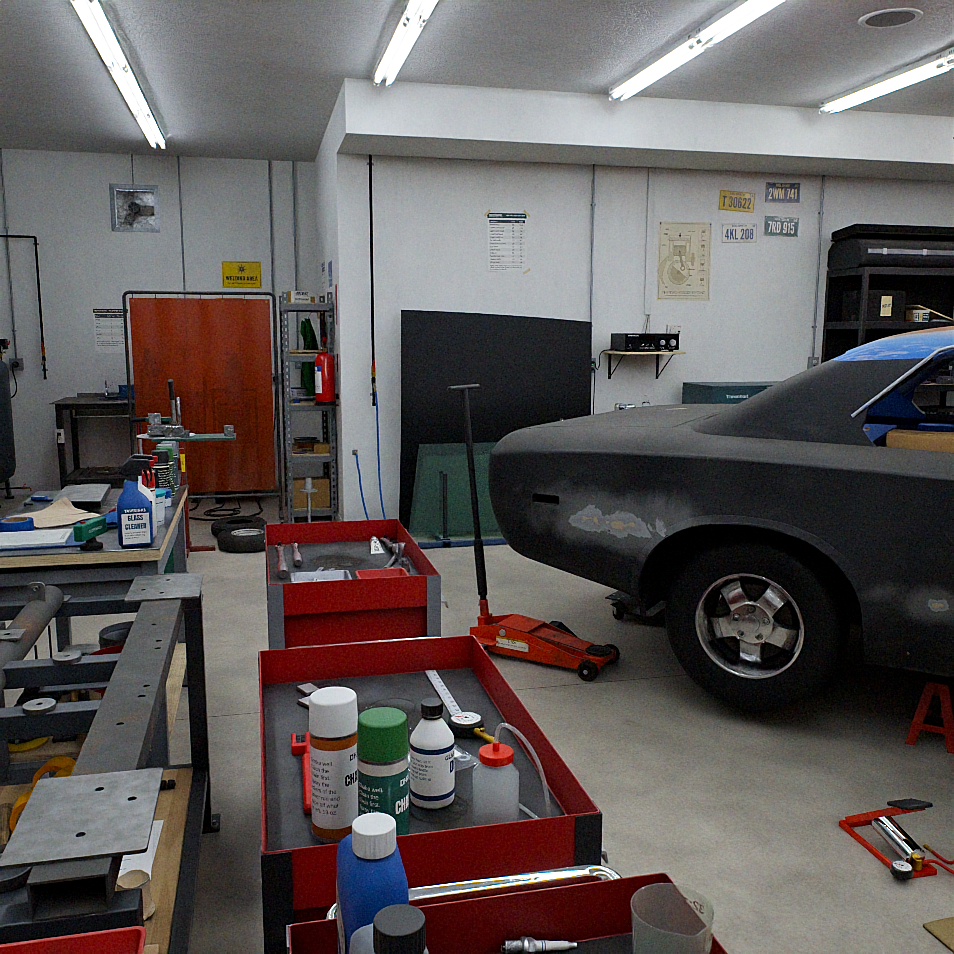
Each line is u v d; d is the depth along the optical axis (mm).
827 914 2448
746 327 7473
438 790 1332
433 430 6802
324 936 983
